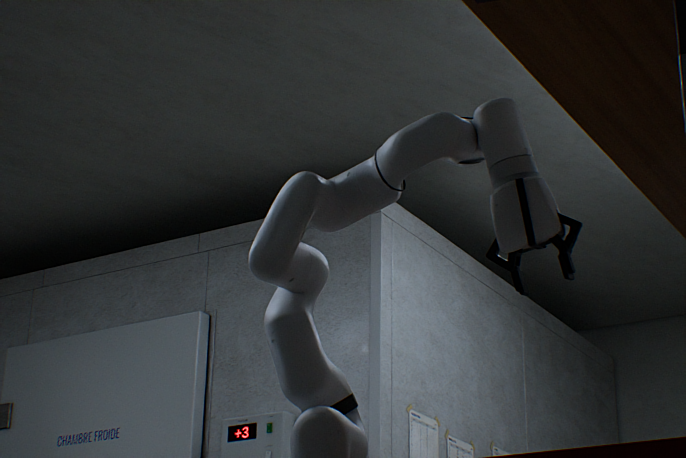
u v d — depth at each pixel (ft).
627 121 5.651
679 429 19.475
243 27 12.364
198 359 14.847
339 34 12.452
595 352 19.750
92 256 18.175
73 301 16.583
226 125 14.302
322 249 14.693
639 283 18.791
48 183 15.858
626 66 5.204
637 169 6.108
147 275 16.035
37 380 16.097
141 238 17.502
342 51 12.751
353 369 13.895
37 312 16.874
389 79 13.262
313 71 13.135
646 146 5.878
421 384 14.479
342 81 13.319
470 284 16.169
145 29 12.432
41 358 16.195
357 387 13.788
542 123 14.117
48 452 15.567
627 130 5.732
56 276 16.918
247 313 14.959
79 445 15.335
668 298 19.376
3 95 13.742
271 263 6.785
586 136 14.391
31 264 18.521
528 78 13.188
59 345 16.103
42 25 12.398
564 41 5.032
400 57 12.840
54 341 16.175
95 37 12.588
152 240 17.564
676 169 6.100
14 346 16.884
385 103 13.751
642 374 20.092
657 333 20.193
